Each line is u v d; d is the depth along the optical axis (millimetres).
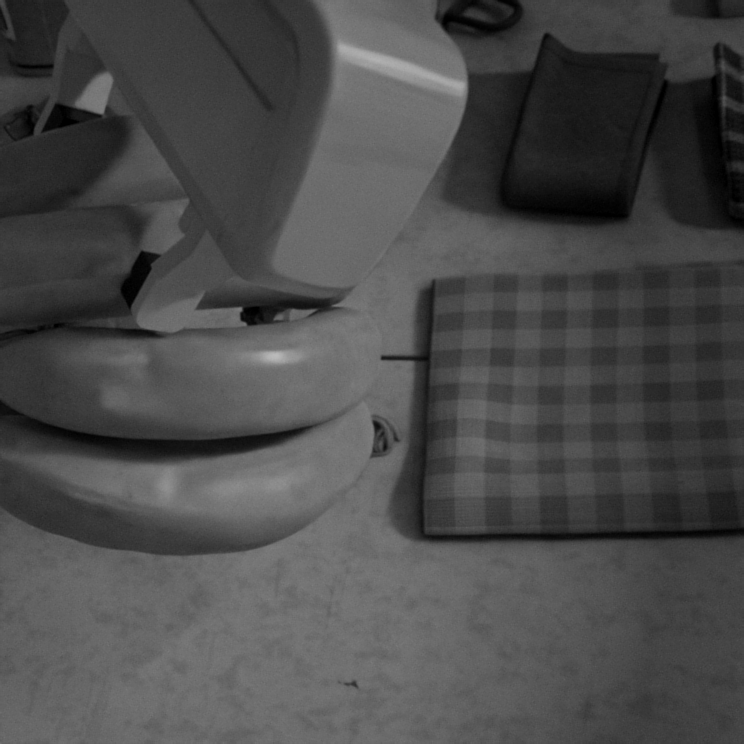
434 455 786
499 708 708
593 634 720
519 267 855
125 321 813
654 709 692
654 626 716
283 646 750
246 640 757
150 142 601
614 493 747
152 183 602
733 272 815
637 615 721
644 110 877
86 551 806
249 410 578
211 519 588
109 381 567
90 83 625
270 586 771
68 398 569
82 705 755
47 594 795
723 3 927
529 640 725
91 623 780
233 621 764
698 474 742
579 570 741
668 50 928
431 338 834
